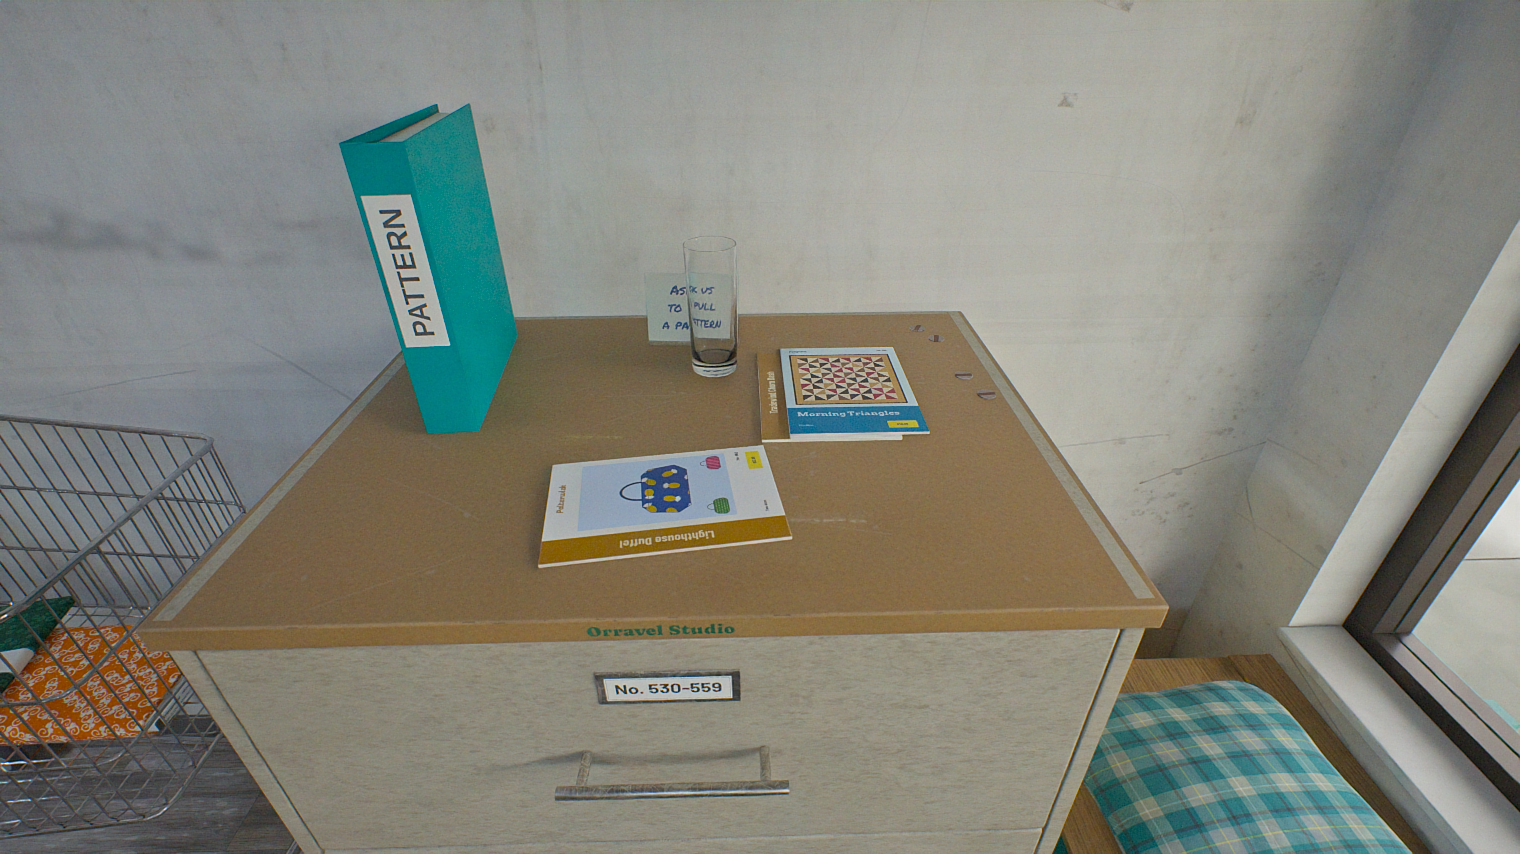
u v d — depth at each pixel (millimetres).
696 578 574
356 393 1109
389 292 678
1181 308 1070
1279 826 854
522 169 936
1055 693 608
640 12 844
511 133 912
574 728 615
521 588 565
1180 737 961
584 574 579
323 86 877
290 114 893
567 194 955
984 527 628
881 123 918
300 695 582
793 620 542
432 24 845
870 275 1028
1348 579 1111
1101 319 1076
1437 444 974
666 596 557
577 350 944
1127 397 1152
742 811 692
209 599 556
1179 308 1070
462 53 862
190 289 1012
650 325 945
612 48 864
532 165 934
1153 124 928
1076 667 590
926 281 1036
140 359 1068
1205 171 962
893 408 794
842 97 900
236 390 1100
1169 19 864
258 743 615
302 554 601
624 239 990
